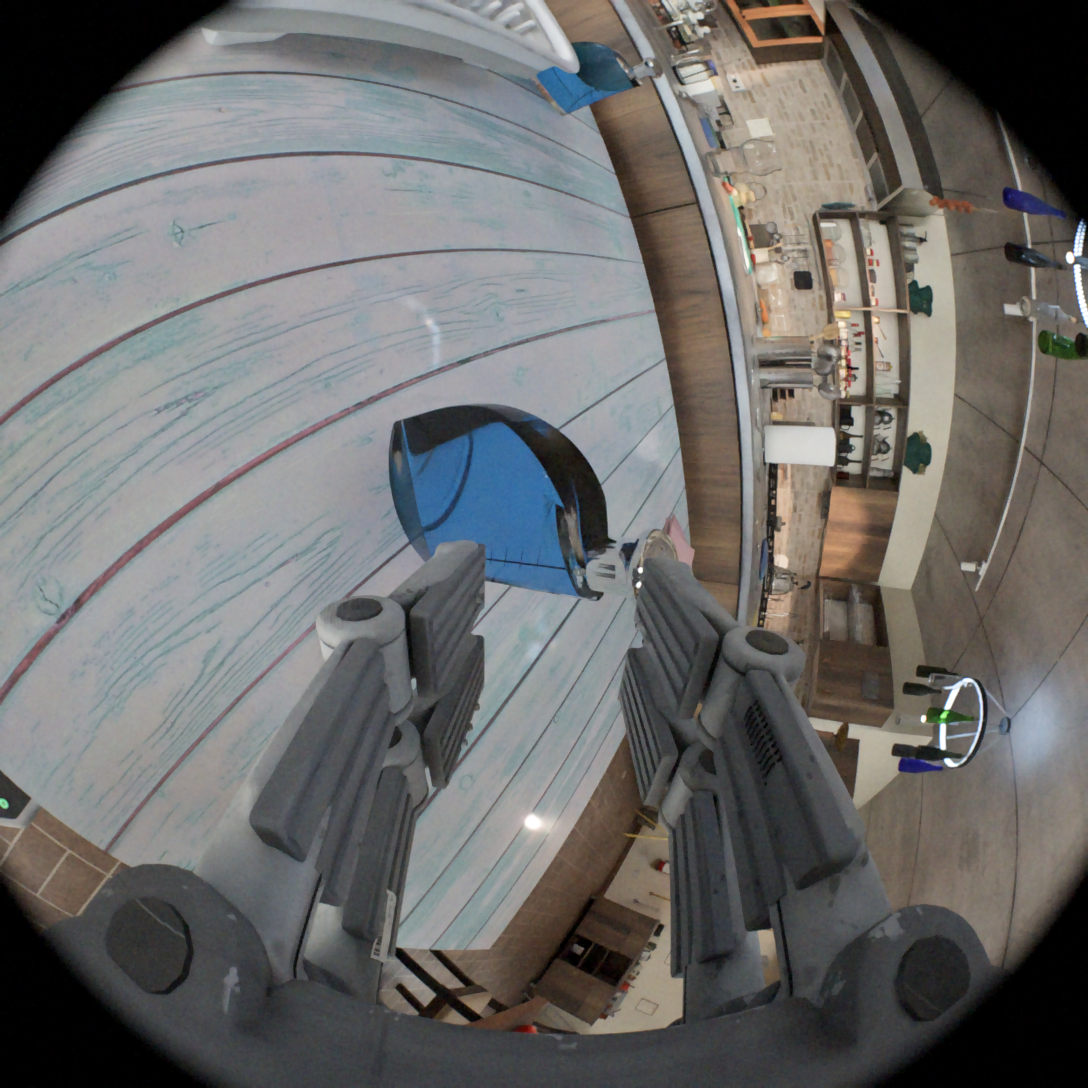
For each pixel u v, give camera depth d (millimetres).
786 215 1816
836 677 2353
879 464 2576
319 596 152
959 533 1859
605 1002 1944
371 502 171
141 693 83
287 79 54
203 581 108
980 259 769
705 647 61
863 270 1630
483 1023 423
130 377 70
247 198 81
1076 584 489
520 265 232
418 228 158
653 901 3169
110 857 280
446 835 227
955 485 1921
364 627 53
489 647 253
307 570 147
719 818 53
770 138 1386
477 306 207
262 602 130
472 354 211
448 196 167
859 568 2961
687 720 80
